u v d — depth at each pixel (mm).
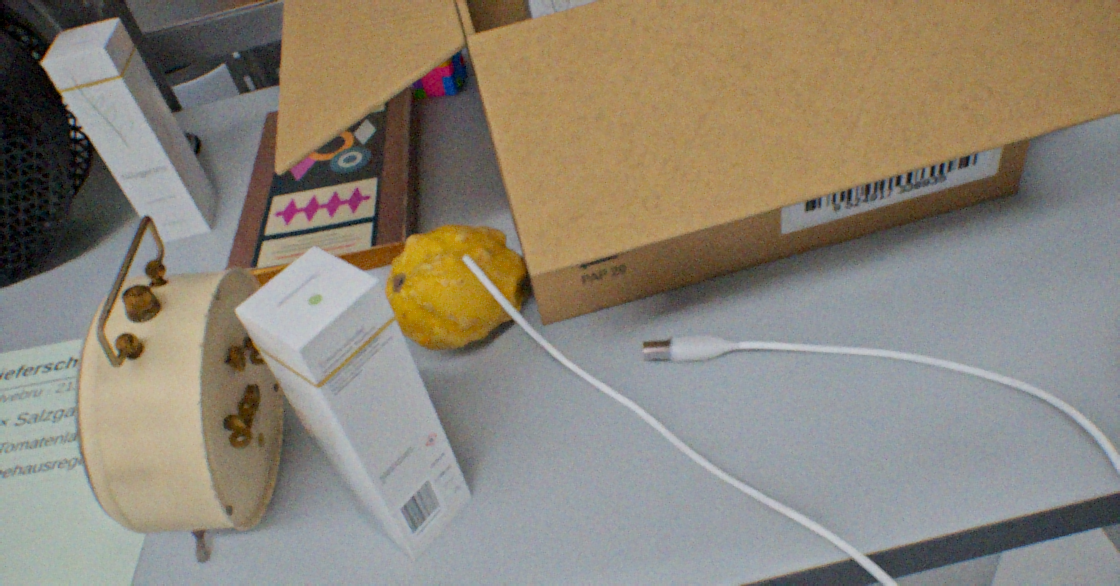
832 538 339
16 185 531
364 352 304
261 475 399
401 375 323
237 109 689
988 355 390
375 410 319
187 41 689
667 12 339
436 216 541
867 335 411
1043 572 904
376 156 572
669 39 337
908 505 347
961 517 340
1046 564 909
